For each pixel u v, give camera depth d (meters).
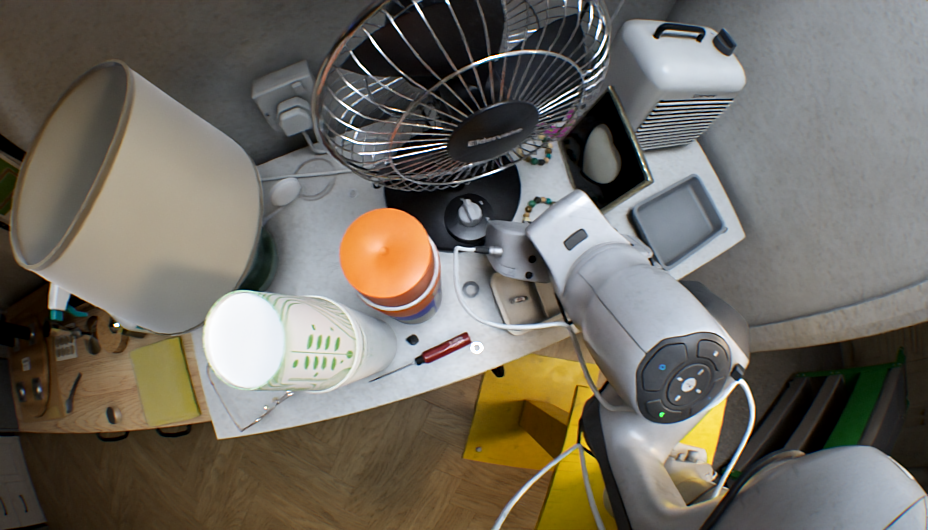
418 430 1.182
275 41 0.382
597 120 0.470
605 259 0.267
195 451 1.112
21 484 0.673
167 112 0.226
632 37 0.393
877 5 0.116
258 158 0.582
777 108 0.381
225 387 0.451
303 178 0.561
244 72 0.404
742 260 0.557
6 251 0.374
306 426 1.181
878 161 0.207
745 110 0.454
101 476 0.983
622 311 0.207
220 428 0.428
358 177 0.560
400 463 1.137
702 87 0.379
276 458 1.130
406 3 0.274
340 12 0.381
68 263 0.155
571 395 1.198
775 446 0.957
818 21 0.234
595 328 0.226
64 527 0.739
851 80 0.218
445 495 1.091
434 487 1.103
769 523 0.054
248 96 0.445
